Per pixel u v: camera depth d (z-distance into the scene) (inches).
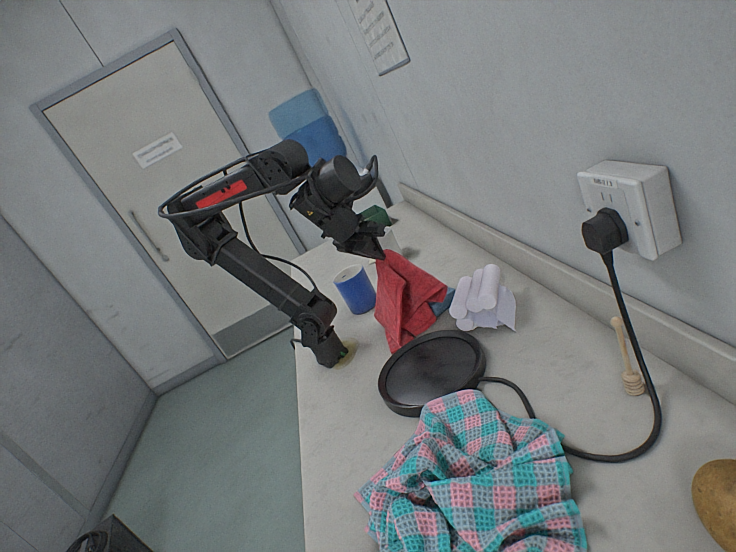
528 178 26.16
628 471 17.53
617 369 22.00
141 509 90.04
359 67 53.01
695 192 15.05
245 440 94.05
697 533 14.78
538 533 16.94
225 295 128.03
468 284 31.41
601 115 17.51
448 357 28.01
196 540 75.24
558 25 17.23
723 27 11.49
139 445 114.19
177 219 31.11
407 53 34.73
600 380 21.90
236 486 82.52
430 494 19.78
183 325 130.18
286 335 130.93
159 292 125.69
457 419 23.48
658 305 20.34
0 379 88.22
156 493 92.43
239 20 107.13
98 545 66.91
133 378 129.39
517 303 30.67
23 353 96.74
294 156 26.70
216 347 132.44
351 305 40.09
